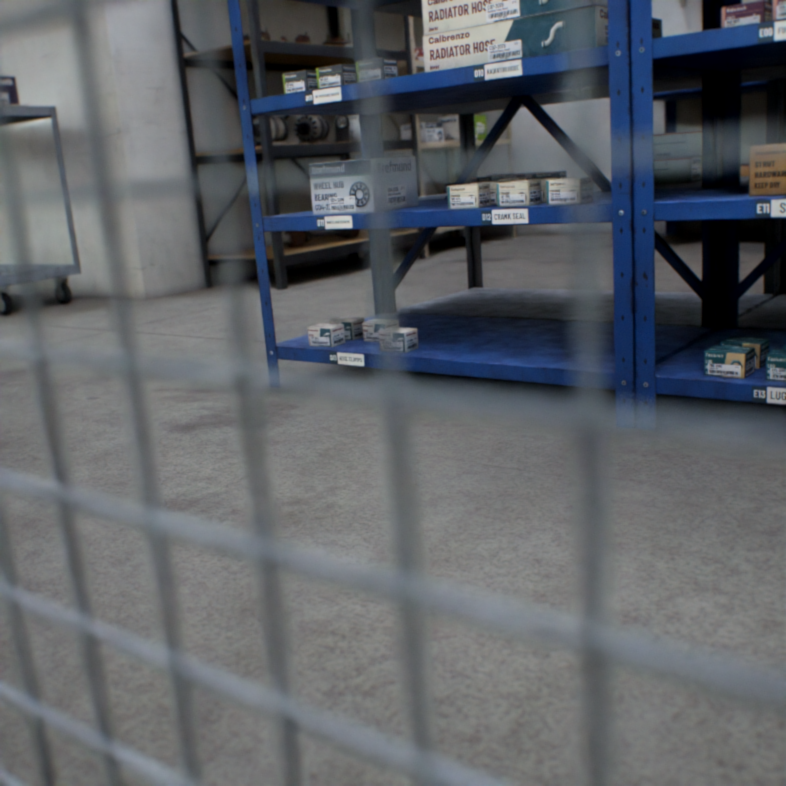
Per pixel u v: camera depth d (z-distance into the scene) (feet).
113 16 12.395
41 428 6.426
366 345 6.771
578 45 0.540
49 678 3.097
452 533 4.050
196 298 12.920
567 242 16.755
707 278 6.375
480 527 4.092
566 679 2.855
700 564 3.560
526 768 2.452
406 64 15.346
